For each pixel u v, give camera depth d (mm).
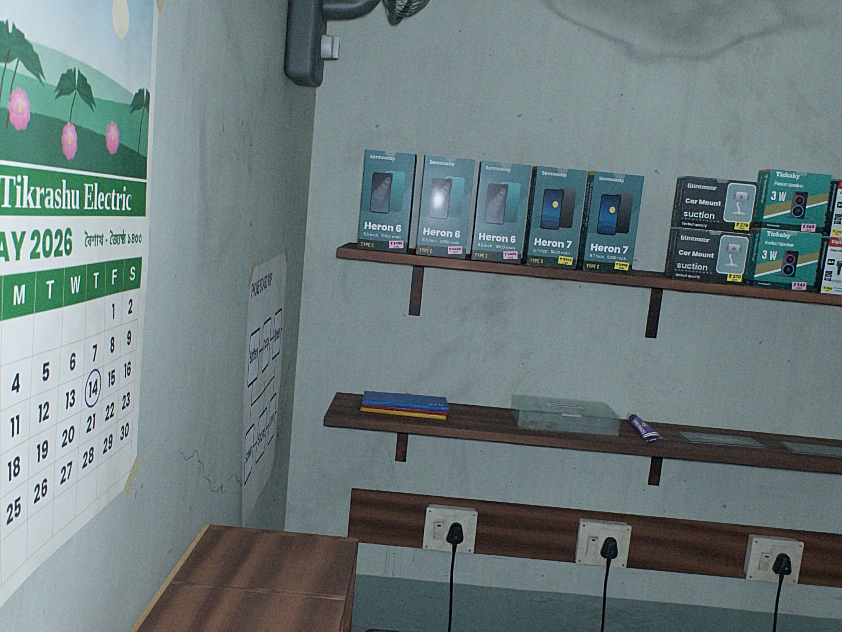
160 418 811
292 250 1511
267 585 879
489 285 1669
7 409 501
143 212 702
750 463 1511
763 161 1626
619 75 1604
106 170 618
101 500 672
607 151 1626
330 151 1632
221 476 1105
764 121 1614
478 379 1699
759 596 1765
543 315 1677
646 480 1728
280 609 831
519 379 1698
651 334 1674
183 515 931
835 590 1761
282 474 1650
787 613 1770
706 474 1724
